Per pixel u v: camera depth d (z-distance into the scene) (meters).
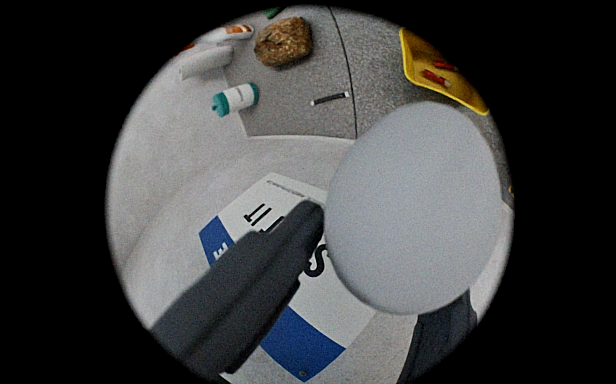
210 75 0.309
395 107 0.181
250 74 0.305
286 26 0.086
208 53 0.155
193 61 0.138
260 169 0.315
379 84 0.165
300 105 0.320
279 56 0.166
